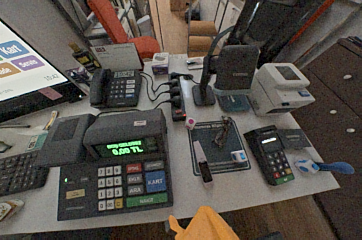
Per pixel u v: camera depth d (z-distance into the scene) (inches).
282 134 11.66
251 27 28.94
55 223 8.65
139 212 9.10
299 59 36.58
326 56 24.37
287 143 11.14
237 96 15.23
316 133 28.53
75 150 7.54
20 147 12.13
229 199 9.46
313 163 9.55
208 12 81.21
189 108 14.44
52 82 12.23
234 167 10.77
